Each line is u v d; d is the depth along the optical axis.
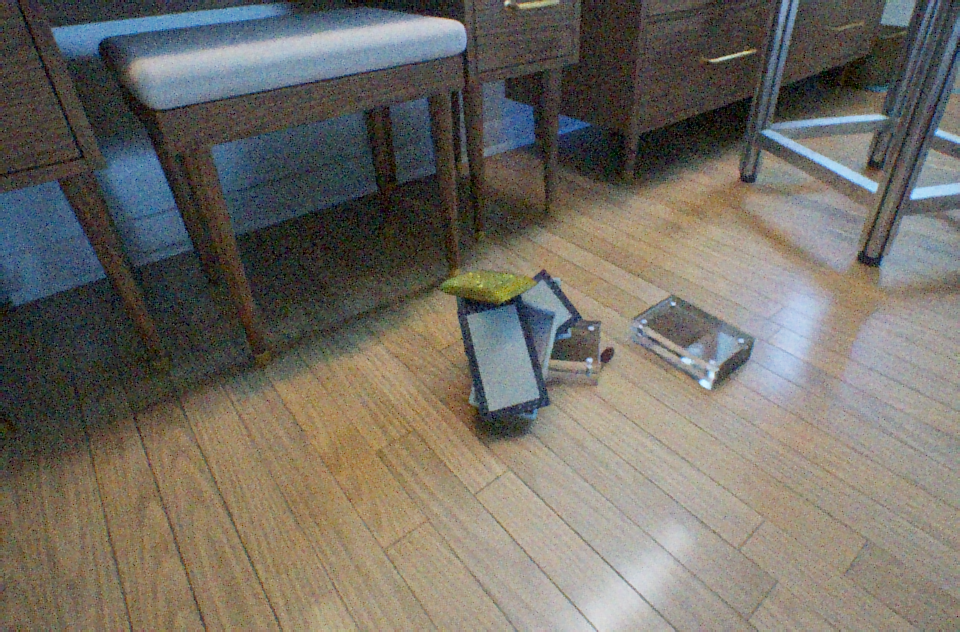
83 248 1.043
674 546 0.583
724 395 0.768
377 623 0.524
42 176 0.619
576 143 1.660
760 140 1.300
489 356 0.715
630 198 1.322
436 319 0.933
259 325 0.812
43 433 0.734
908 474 0.649
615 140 1.676
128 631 0.520
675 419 0.733
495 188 1.390
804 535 0.589
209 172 0.677
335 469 0.677
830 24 1.702
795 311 0.928
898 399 0.752
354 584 0.556
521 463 0.679
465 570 0.566
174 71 0.595
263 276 1.061
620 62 1.217
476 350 0.715
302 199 1.291
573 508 0.625
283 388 0.799
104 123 0.998
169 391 0.799
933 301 0.942
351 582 0.558
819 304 0.943
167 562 0.578
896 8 2.346
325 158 1.302
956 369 0.798
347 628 0.521
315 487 0.655
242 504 0.637
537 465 0.676
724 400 0.760
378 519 0.618
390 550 0.587
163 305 0.985
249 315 0.791
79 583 0.559
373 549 0.588
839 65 1.973
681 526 0.602
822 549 0.575
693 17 1.248
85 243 1.042
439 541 0.594
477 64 0.940
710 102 1.433
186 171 0.668
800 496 0.629
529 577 0.559
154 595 0.549
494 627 0.519
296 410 0.762
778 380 0.790
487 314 0.730
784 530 0.594
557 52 1.044
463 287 0.734
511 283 0.724
